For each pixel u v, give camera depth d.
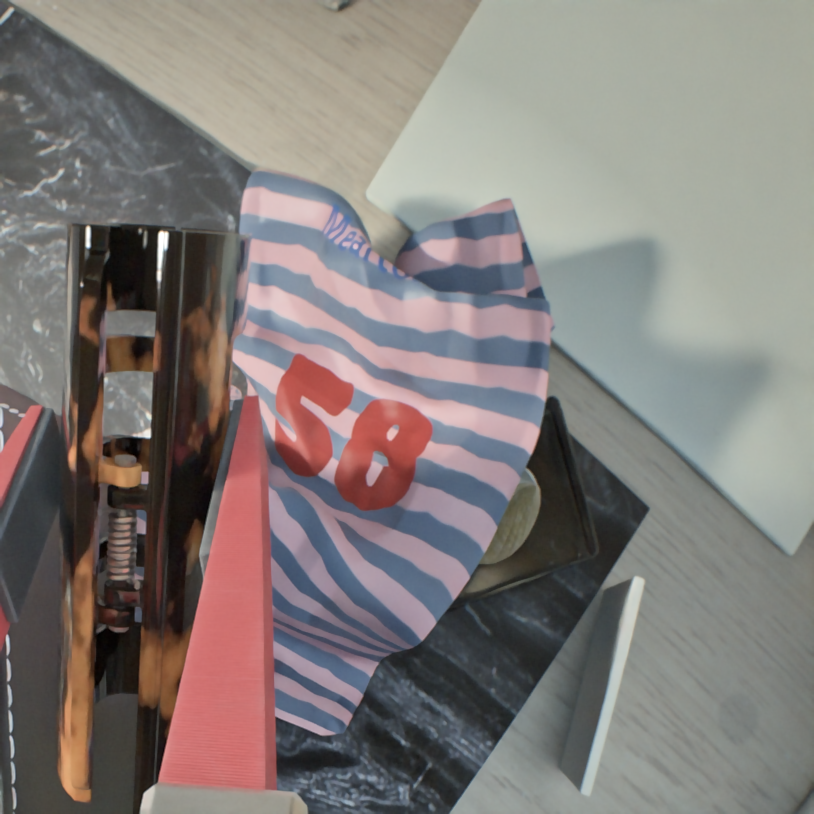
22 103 0.325
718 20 0.242
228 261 0.132
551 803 0.273
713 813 0.256
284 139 0.296
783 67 0.236
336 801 0.294
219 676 0.113
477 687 0.278
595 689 0.240
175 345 0.127
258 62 0.298
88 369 0.129
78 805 0.221
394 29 0.281
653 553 0.261
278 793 0.099
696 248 0.249
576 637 0.270
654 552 0.261
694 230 0.249
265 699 0.111
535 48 0.263
